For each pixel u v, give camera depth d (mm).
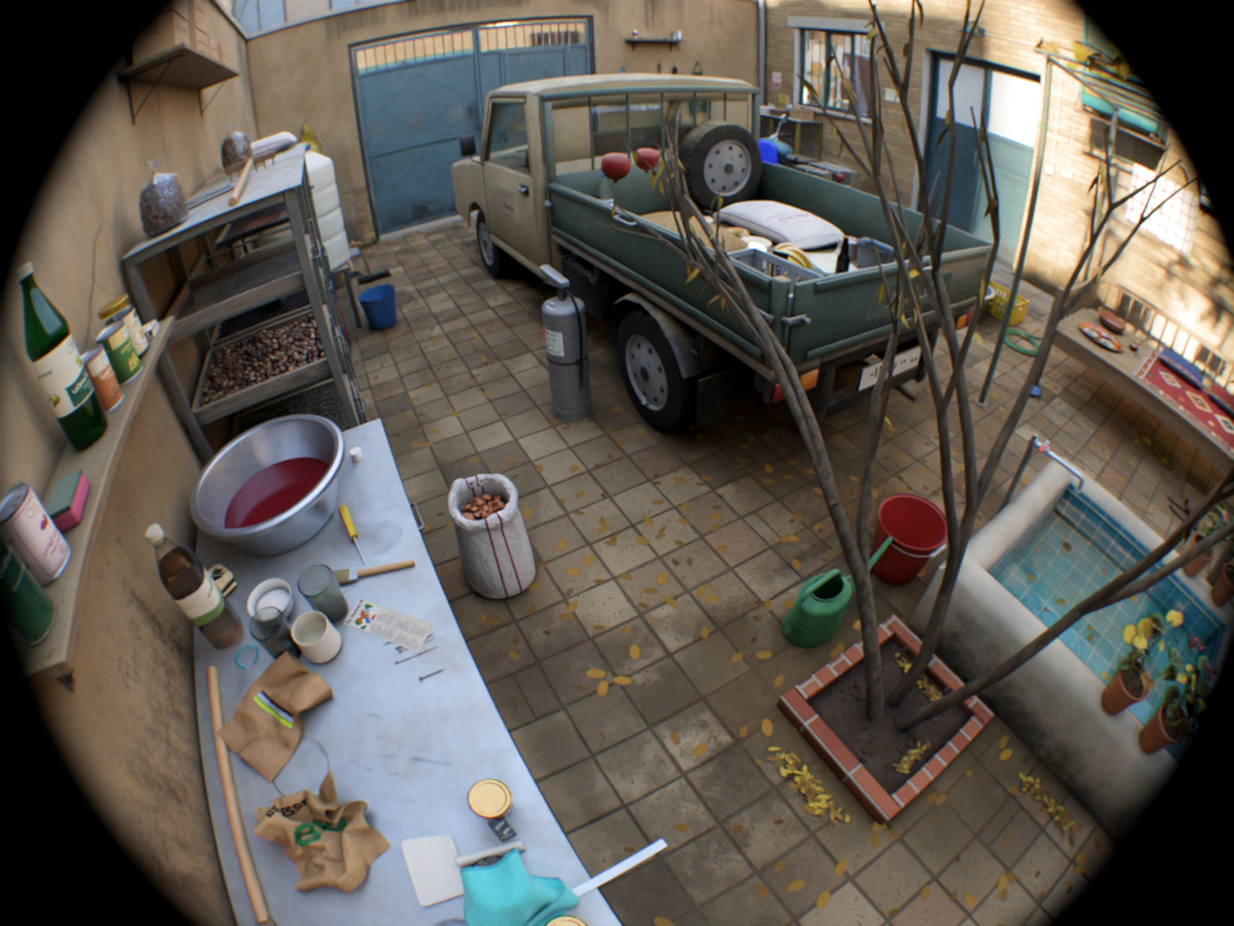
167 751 627
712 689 1749
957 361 925
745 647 1869
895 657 1744
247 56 3723
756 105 3134
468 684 906
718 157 3076
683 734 1627
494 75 5334
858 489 2451
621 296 2903
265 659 915
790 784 1460
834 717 1596
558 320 2562
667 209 3321
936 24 4101
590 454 2707
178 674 804
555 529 2340
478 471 2636
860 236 2915
